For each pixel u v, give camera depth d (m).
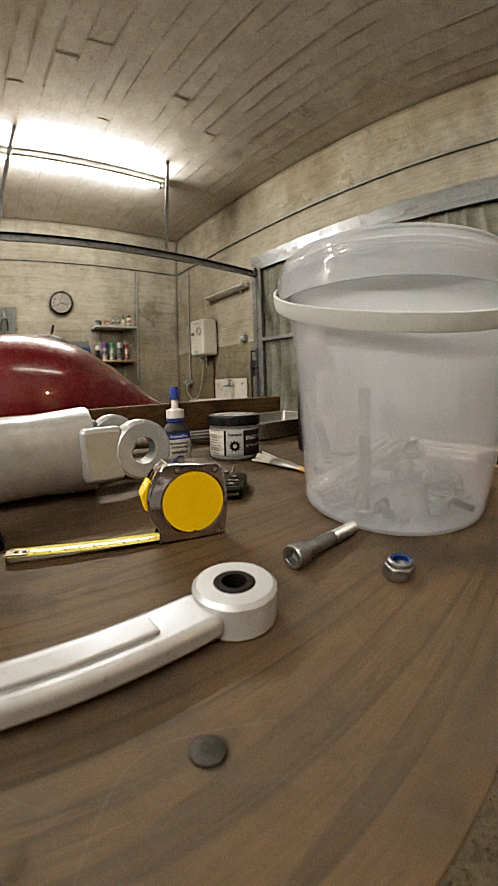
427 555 0.175
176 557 0.195
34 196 2.367
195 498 0.217
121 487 0.340
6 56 0.898
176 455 0.398
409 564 0.152
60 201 2.552
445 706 0.075
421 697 0.082
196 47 1.100
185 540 0.219
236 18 0.915
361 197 1.882
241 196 2.813
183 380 4.038
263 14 0.887
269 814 0.051
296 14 0.874
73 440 0.286
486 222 1.305
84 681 0.083
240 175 2.445
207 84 1.390
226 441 0.445
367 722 0.077
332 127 1.755
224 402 0.760
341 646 0.114
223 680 0.101
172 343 4.006
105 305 3.435
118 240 3.410
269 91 1.451
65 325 3.194
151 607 0.145
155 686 0.097
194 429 0.717
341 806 0.051
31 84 1.149
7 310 2.791
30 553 0.181
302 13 0.864
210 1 0.810
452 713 0.072
